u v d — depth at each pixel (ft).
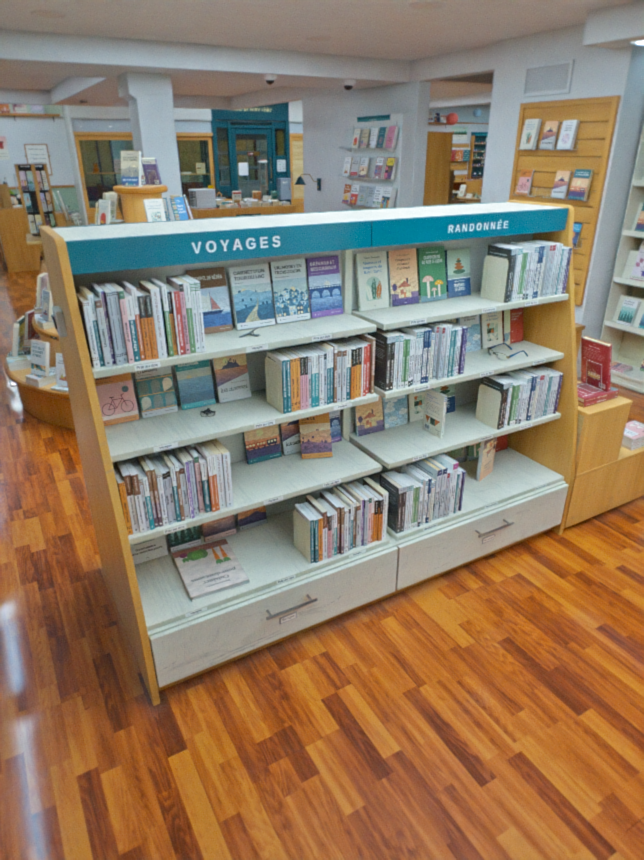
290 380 6.481
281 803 5.550
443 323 7.425
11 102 26.820
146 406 6.507
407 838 5.261
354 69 18.187
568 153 14.324
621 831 5.302
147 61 15.405
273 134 44.850
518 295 7.873
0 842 5.230
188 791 5.655
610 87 13.128
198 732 6.233
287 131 45.221
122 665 7.049
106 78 17.941
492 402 8.293
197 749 6.055
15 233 29.541
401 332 7.318
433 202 20.976
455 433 8.241
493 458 9.087
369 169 21.231
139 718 6.388
